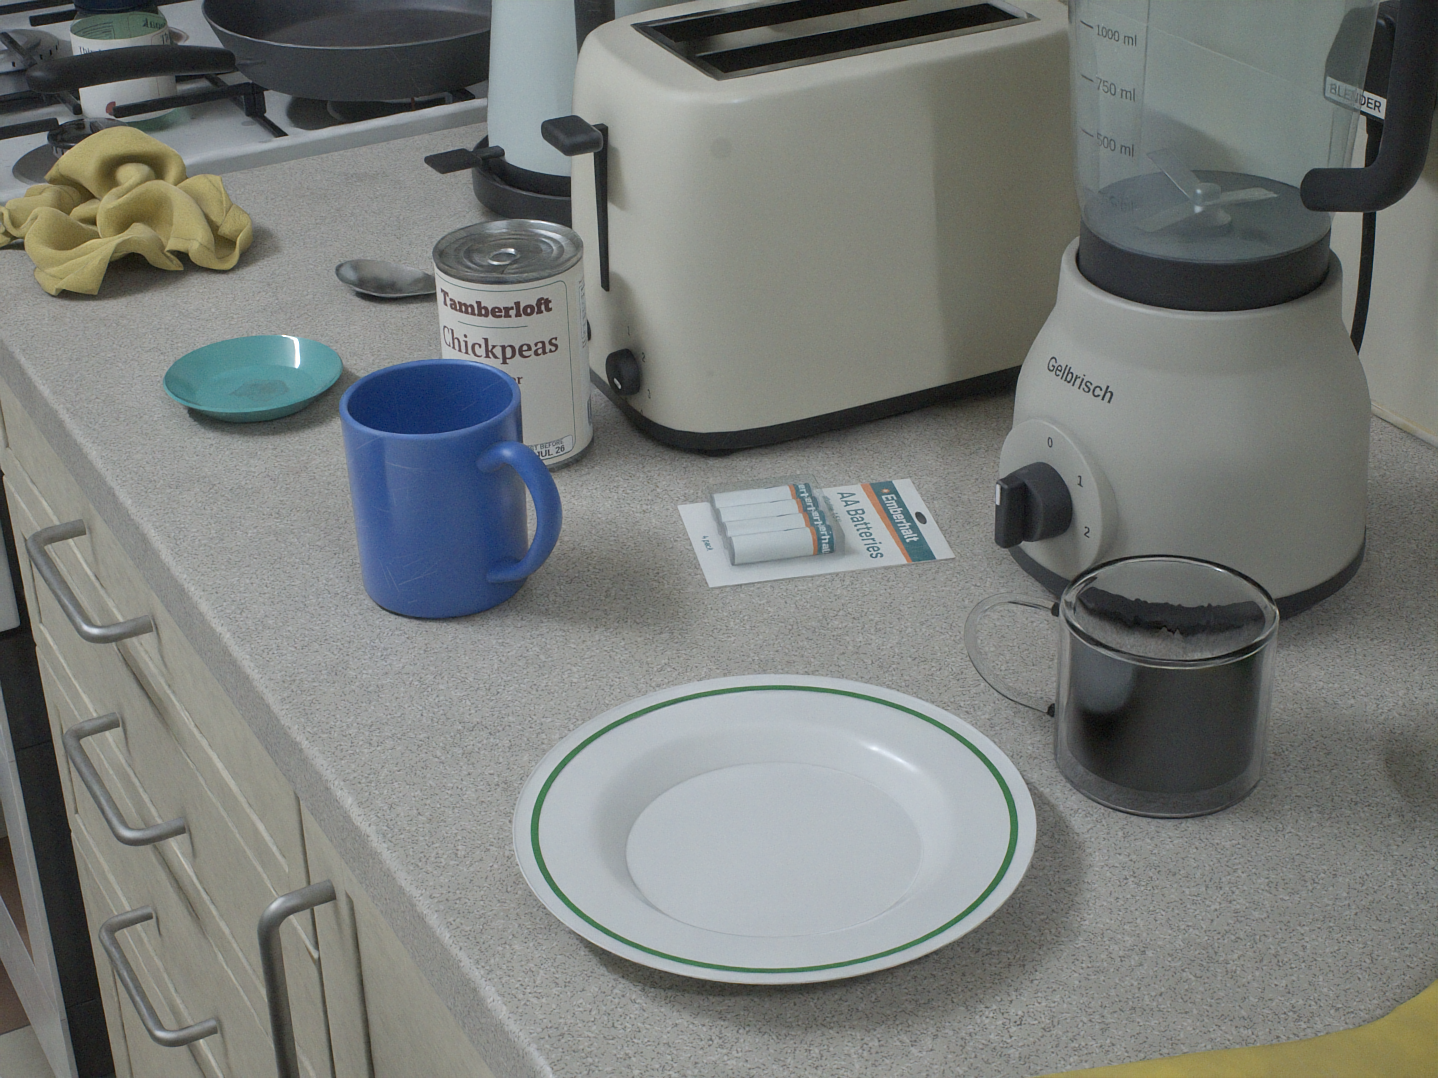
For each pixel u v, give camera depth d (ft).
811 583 3.656
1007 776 3.085
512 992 2.839
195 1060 5.074
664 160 3.798
